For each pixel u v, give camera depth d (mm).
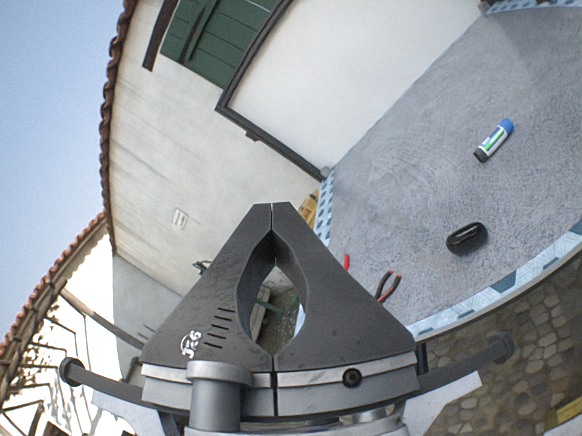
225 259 81
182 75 1206
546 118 175
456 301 226
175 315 62
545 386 264
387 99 801
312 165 1061
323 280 73
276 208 106
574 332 269
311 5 609
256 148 1498
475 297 205
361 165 760
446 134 413
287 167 1552
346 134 941
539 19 169
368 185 632
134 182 1967
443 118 448
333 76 788
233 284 72
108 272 3001
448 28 534
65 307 2165
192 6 849
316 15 634
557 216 138
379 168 627
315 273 75
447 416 517
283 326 2182
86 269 2742
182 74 1201
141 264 3241
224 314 63
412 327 264
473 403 470
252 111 947
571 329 286
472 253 240
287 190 1684
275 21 661
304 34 694
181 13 878
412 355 50
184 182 1831
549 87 169
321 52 732
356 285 71
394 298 326
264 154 1518
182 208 2061
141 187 1993
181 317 61
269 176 1632
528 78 217
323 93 843
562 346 289
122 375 2162
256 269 92
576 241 106
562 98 143
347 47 699
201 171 1718
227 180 1730
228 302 67
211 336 57
